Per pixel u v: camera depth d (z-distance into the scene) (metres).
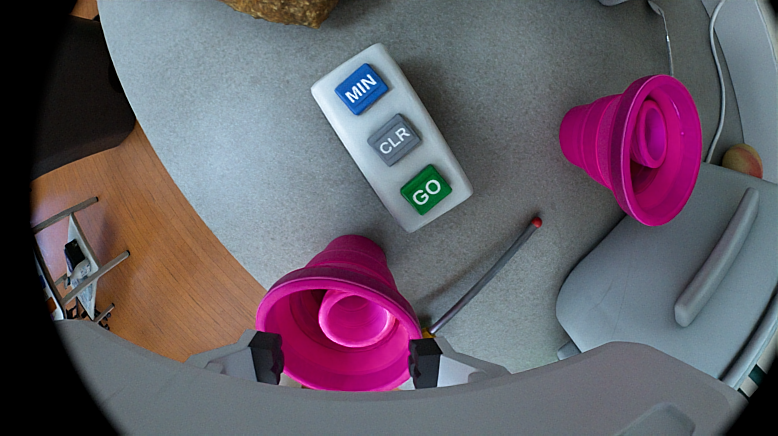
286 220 0.197
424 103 0.188
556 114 0.198
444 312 0.228
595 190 0.216
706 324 0.090
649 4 0.174
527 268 0.226
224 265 1.129
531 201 0.212
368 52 0.119
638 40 0.188
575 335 0.190
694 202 0.157
